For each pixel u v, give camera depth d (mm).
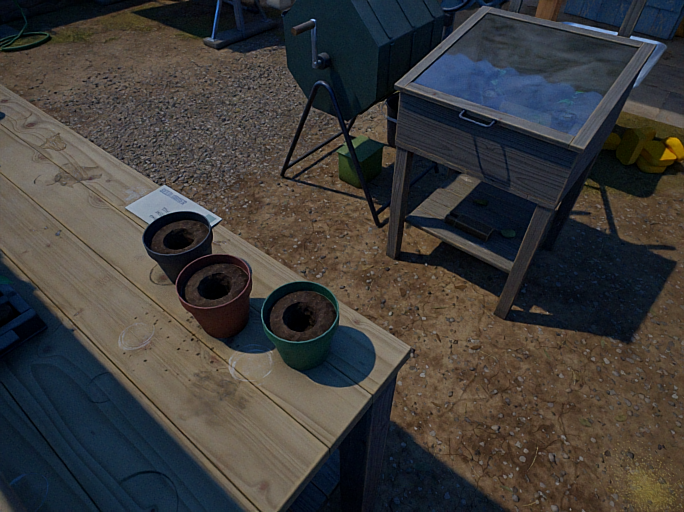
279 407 627
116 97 3118
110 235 873
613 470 1391
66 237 869
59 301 757
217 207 2285
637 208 2305
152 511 534
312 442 593
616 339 1735
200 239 743
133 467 569
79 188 979
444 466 1396
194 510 535
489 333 1751
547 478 1373
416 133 1539
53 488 551
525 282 1940
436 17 1886
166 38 3921
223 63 3550
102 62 3548
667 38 3933
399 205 1803
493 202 1975
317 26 1779
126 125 2854
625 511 1311
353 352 691
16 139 1119
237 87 3252
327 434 601
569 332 1757
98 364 673
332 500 1328
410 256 2048
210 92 3194
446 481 1365
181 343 700
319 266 1997
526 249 1527
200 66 3499
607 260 2036
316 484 1091
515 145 1332
